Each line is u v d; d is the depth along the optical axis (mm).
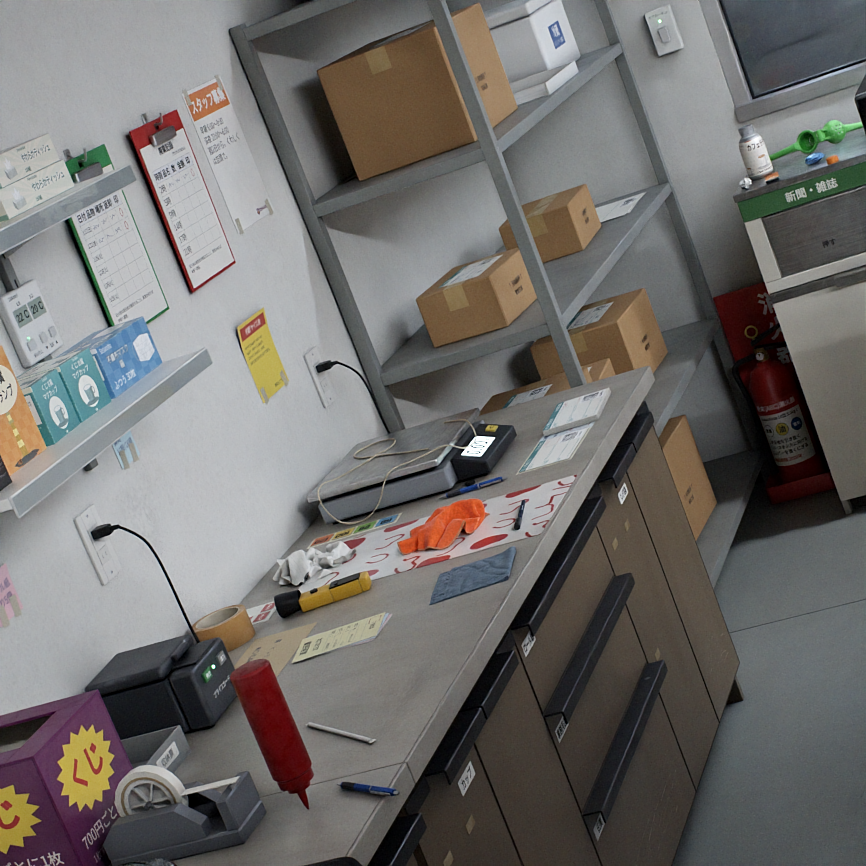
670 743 4036
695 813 4222
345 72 4654
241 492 4015
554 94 5004
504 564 3490
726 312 5919
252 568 3974
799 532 5582
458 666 3121
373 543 3935
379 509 4161
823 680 4612
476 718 3103
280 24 4494
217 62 4436
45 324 3493
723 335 5916
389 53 4616
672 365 5556
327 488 4151
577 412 4267
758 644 4945
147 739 3208
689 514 5429
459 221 5568
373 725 3016
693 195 5888
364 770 2863
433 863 2915
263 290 4344
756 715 4565
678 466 5445
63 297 3605
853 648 4719
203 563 3805
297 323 4454
